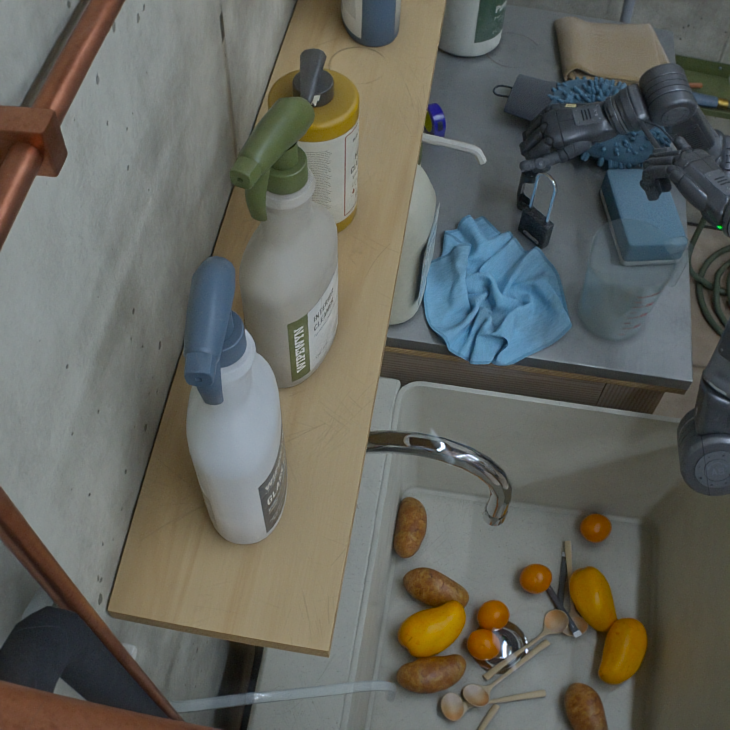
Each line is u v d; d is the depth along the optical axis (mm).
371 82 994
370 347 820
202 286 519
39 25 438
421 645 1422
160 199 691
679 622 1385
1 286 450
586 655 1470
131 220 633
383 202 906
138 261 663
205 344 500
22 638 438
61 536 583
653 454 1420
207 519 733
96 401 618
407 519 1526
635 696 1434
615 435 1393
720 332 2452
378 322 833
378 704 1424
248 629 688
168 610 694
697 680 1261
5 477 486
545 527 1585
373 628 1345
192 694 1069
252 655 1530
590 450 1437
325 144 775
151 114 636
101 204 571
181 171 733
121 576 706
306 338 748
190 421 623
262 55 947
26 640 437
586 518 1554
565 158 1345
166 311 754
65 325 544
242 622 691
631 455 1432
